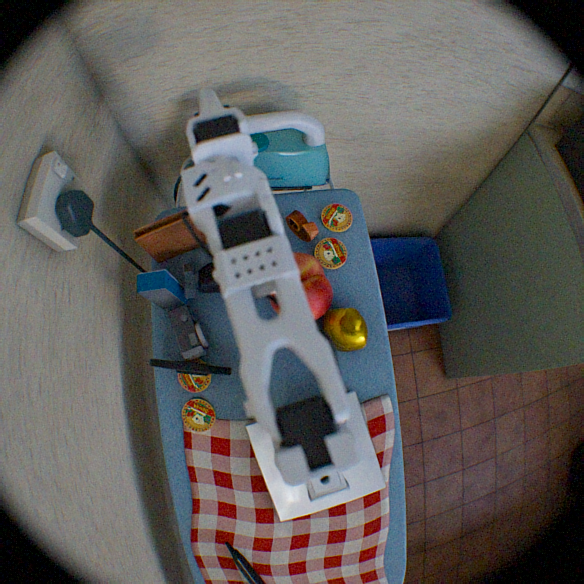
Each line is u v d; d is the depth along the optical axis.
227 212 0.249
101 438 0.365
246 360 0.203
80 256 0.391
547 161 0.543
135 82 0.426
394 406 0.435
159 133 0.567
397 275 1.387
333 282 0.487
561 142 0.502
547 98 0.465
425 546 1.023
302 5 0.335
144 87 0.443
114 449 0.391
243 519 0.385
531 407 1.194
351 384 0.445
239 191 0.228
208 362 0.454
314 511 0.377
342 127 0.626
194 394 0.441
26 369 0.247
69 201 0.285
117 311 0.495
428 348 1.297
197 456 0.413
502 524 1.016
